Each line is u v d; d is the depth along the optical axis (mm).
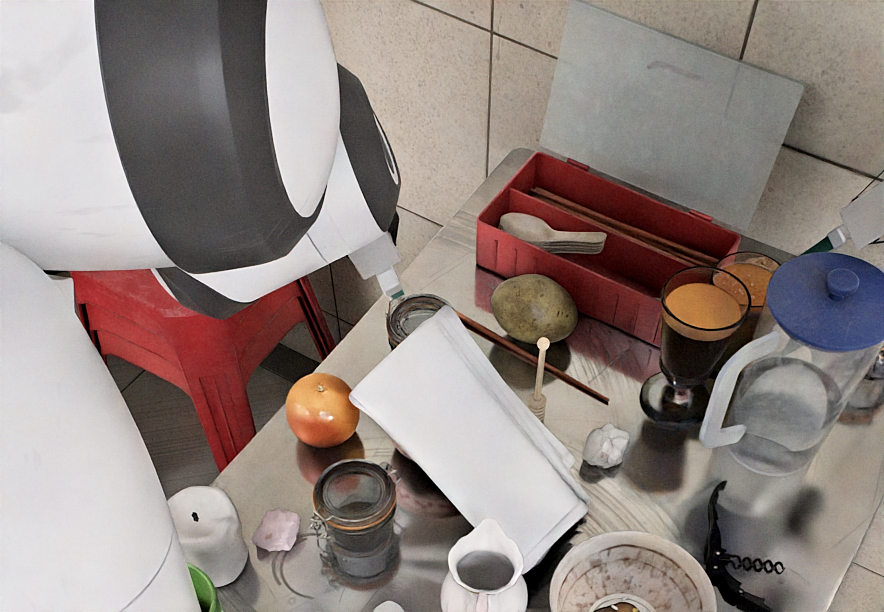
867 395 1073
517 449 909
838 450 1035
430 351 891
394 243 855
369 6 1253
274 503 981
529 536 910
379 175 646
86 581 300
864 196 860
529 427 938
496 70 1222
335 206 641
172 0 252
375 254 846
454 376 895
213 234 288
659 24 1074
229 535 884
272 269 665
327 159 304
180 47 254
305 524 970
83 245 295
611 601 929
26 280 274
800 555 969
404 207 1481
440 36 1229
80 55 255
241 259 304
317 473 1001
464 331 908
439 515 980
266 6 265
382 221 665
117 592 312
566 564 889
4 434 264
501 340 1092
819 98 1045
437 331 894
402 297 1127
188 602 359
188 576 364
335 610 923
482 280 1145
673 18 1062
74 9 253
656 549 907
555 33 1145
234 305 685
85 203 279
